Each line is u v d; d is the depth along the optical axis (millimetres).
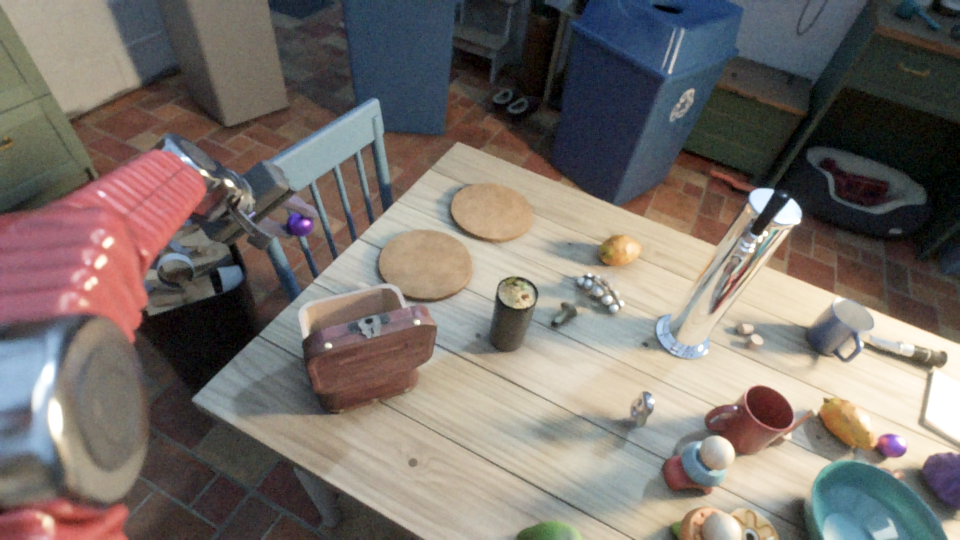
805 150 2614
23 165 1824
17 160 1801
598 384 898
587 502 761
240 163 2297
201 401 785
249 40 2265
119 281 325
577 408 861
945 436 918
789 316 1066
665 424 863
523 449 802
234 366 830
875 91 2105
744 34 2603
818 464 852
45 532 226
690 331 923
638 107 2021
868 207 2519
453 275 1003
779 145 2510
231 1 2116
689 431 860
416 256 1023
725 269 721
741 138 2577
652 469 808
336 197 2233
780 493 810
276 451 754
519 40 3159
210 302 1232
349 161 2406
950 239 2485
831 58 2487
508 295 823
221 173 602
